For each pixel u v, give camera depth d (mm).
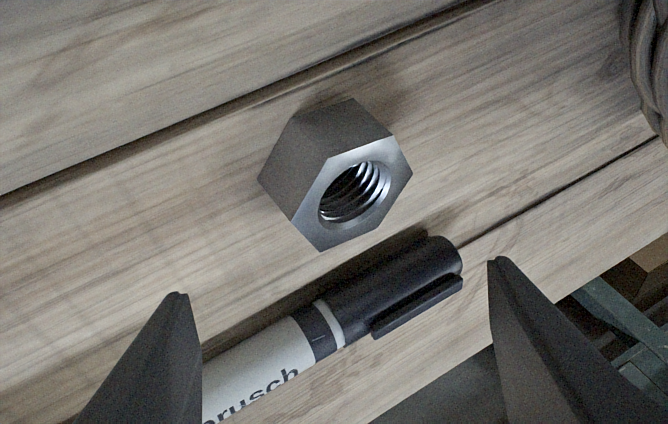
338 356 236
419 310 199
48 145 118
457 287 204
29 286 137
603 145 245
